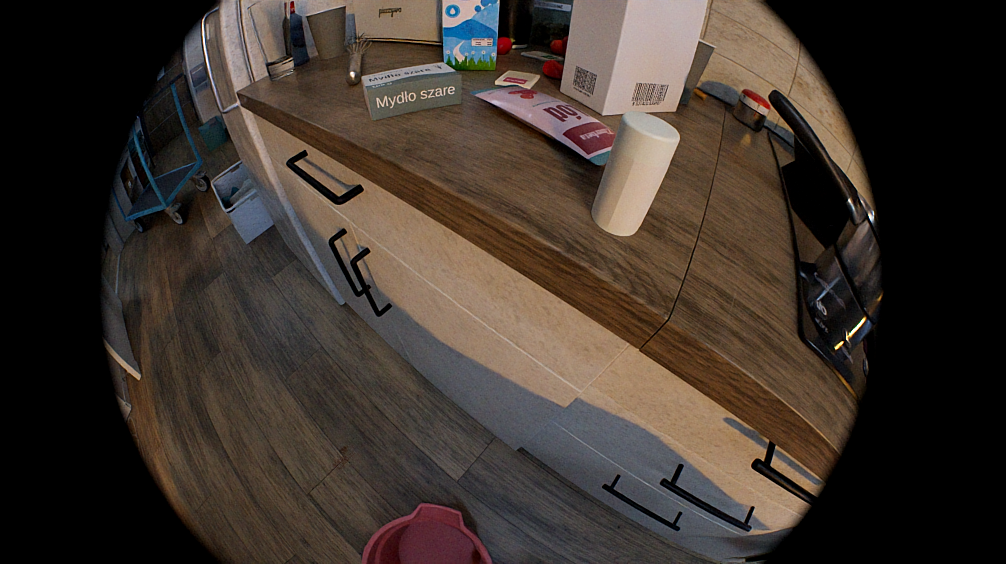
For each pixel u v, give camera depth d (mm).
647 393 256
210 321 1066
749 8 249
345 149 250
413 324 560
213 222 1469
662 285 152
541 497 789
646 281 153
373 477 798
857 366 106
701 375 144
